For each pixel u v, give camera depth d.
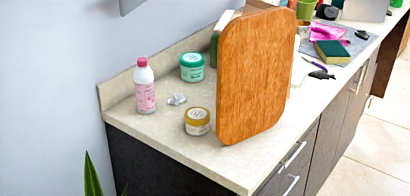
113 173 1.469
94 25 1.164
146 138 1.205
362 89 2.117
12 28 0.960
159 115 1.283
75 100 1.203
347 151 2.497
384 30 1.880
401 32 2.709
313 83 1.465
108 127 1.337
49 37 1.053
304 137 1.465
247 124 1.155
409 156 2.467
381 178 2.303
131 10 1.191
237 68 1.015
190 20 1.548
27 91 1.054
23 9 0.966
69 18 1.084
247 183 1.037
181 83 1.451
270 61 1.075
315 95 1.396
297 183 1.620
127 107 1.319
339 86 1.468
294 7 1.753
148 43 1.389
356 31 1.856
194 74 1.436
